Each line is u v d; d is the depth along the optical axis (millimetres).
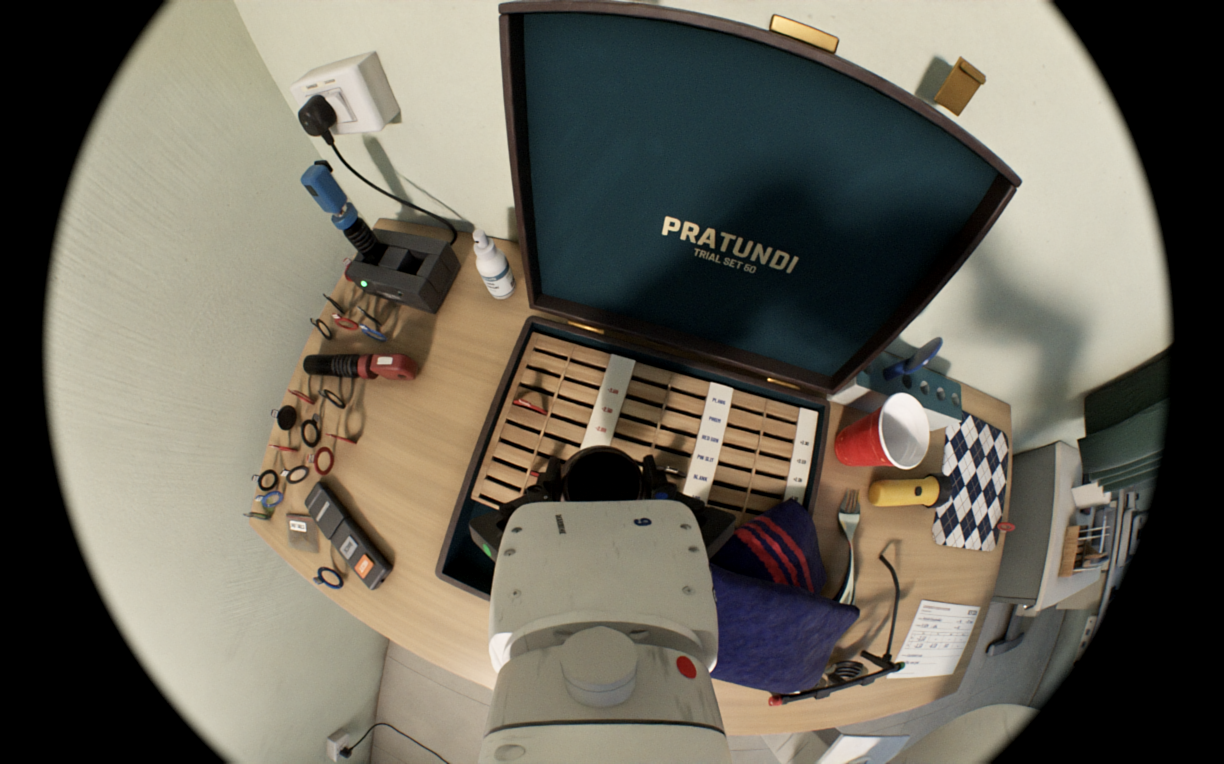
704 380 398
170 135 128
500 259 394
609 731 52
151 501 163
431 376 415
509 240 494
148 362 178
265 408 401
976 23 67
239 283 315
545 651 81
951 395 336
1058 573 247
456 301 452
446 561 300
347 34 195
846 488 363
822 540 341
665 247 294
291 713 300
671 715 58
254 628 306
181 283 216
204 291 257
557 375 397
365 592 310
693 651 95
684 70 172
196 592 200
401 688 756
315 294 473
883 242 215
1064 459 363
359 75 217
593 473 294
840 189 199
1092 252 109
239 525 332
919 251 205
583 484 290
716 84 174
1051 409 330
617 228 293
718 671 226
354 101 242
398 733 655
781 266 270
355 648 638
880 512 348
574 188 271
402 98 279
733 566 282
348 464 370
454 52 224
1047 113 73
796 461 348
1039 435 422
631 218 280
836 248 237
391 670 784
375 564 310
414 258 429
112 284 108
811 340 325
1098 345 163
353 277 403
